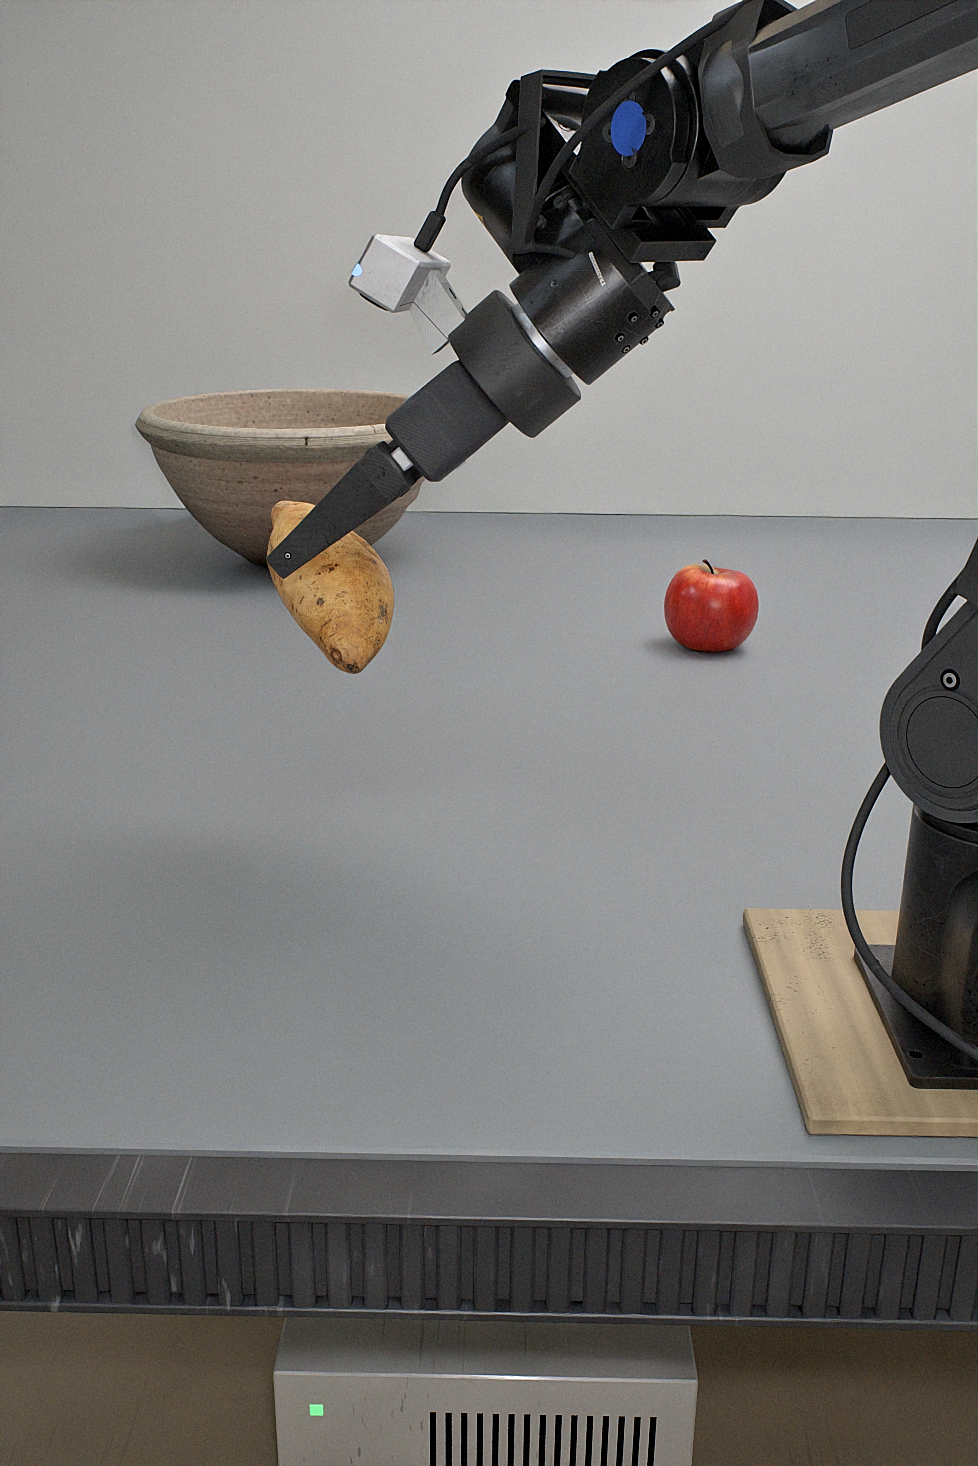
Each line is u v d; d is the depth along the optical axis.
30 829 0.754
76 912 0.668
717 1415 1.061
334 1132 0.513
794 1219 0.476
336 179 1.400
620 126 0.582
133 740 0.878
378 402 1.368
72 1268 0.488
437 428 0.640
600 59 1.357
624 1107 0.529
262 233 1.419
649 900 0.685
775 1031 0.578
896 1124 0.511
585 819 0.773
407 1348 0.923
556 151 0.631
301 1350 0.920
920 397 1.463
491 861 0.723
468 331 0.651
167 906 0.674
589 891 0.693
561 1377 0.901
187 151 1.393
